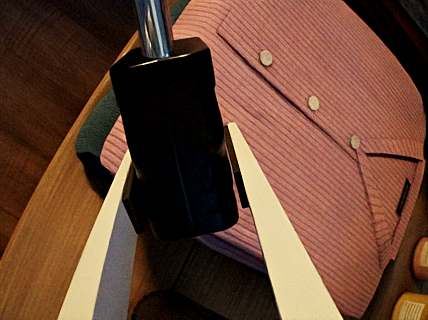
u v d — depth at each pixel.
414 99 0.420
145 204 0.103
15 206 0.921
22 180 0.938
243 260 0.304
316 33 0.335
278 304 0.056
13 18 0.925
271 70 0.299
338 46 0.350
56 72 1.005
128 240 0.094
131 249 0.095
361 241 0.346
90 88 1.064
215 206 0.103
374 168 0.362
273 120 0.297
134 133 0.093
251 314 0.403
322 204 0.318
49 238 0.289
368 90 0.368
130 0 1.144
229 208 0.105
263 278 0.415
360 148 0.347
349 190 0.338
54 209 0.294
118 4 1.120
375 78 0.377
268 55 0.296
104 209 0.094
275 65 0.302
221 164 0.101
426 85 0.658
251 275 0.406
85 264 0.075
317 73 0.333
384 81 0.385
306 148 0.312
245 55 0.286
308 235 0.306
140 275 0.334
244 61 0.288
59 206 0.296
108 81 0.327
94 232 0.085
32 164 0.957
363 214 0.348
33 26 0.963
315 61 0.333
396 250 0.386
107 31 1.098
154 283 0.341
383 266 0.370
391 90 0.391
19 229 0.275
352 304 0.342
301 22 0.325
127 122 0.092
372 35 0.388
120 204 0.096
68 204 0.301
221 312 0.381
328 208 0.322
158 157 0.095
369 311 0.531
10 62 0.924
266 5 0.302
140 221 0.103
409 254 0.601
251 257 0.306
